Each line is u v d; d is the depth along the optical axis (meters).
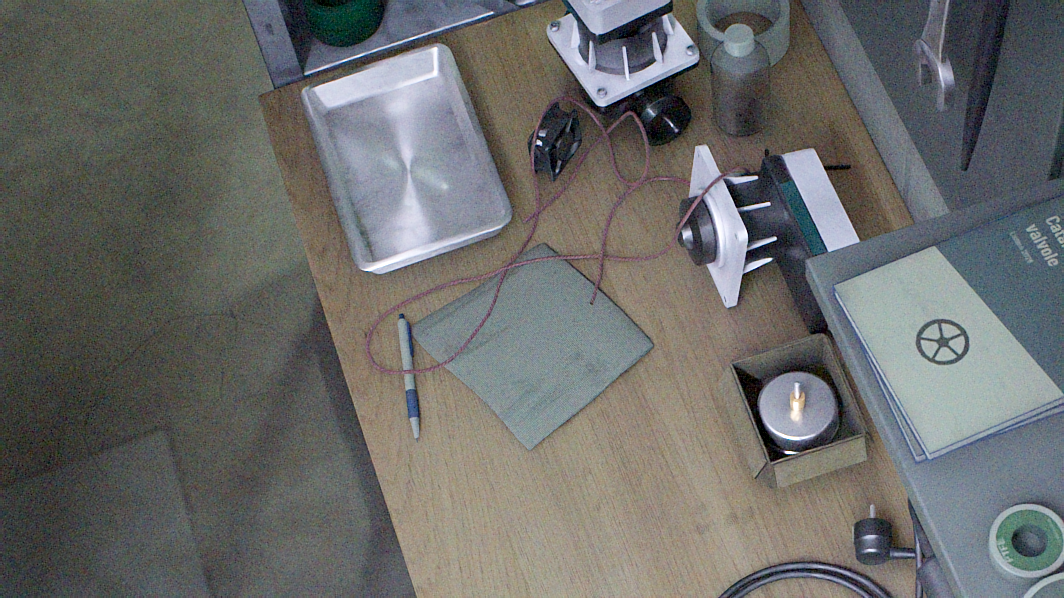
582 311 1.888
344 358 1.878
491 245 1.930
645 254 1.923
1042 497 1.284
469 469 1.827
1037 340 1.306
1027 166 1.520
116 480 2.818
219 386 2.881
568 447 1.835
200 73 3.130
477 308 1.893
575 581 1.778
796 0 2.056
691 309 1.896
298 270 2.964
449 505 1.811
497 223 1.899
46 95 3.122
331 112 1.999
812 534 1.795
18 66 3.151
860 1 1.800
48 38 3.173
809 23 2.043
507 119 1.995
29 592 2.745
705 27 1.980
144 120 3.092
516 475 1.823
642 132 1.918
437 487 1.819
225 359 2.900
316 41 2.069
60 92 3.123
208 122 3.087
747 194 1.830
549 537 1.797
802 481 1.817
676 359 1.873
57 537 2.781
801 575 1.772
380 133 1.987
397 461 1.831
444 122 1.991
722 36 1.975
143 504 2.801
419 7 2.086
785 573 1.771
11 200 3.035
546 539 1.796
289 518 2.788
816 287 1.359
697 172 1.855
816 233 1.816
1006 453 1.298
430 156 1.973
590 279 1.912
